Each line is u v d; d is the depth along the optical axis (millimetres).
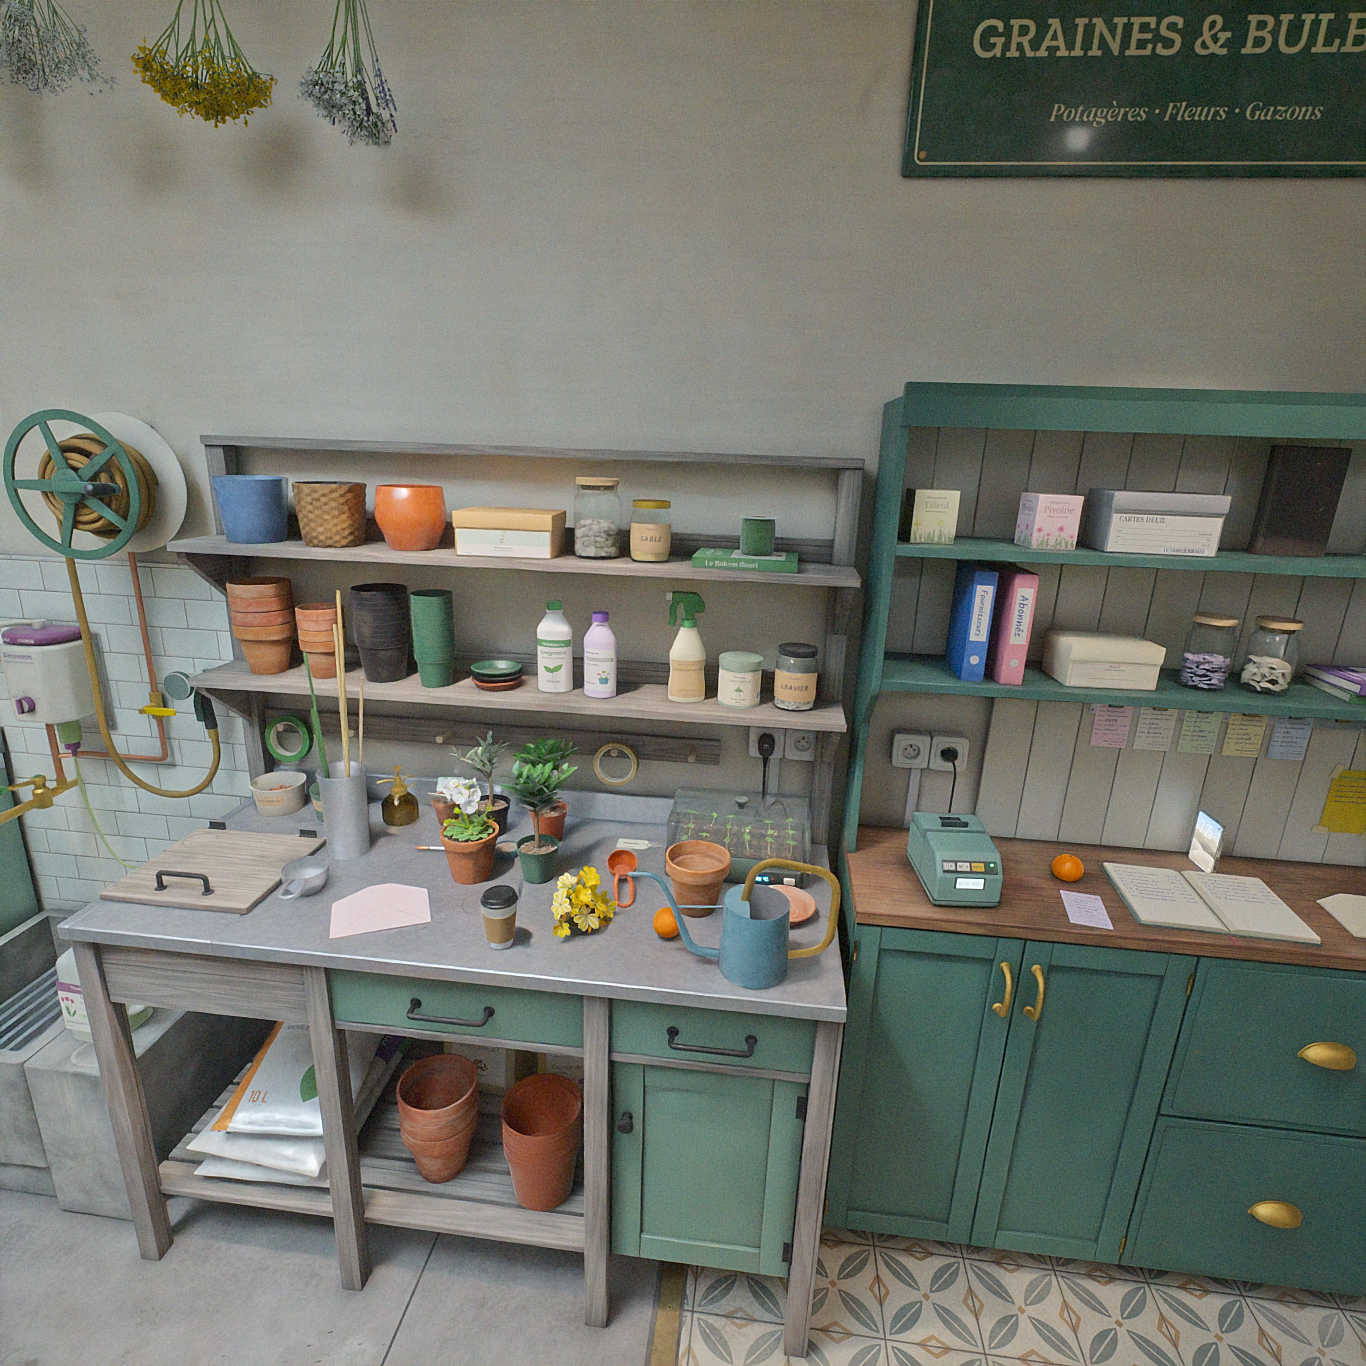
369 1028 1480
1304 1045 1499
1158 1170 1618
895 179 1515
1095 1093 1595
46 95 1648
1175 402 1307
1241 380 1544
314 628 1720
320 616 1715
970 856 1532
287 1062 1793
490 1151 1821
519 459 1750
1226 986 1483
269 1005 1495
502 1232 1636
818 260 1569
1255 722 1692
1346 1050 1485
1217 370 1544
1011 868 1700
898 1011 1593
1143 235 1494
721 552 1637
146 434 1765
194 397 1795
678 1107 1481
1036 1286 1735
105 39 1604
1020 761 1782
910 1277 1744
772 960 1341
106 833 2159
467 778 1993
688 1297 1687
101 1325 1596
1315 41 1372
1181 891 1610
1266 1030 1500
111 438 1633
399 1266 1730
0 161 1696
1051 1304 1699
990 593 1485
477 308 1669
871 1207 1745
